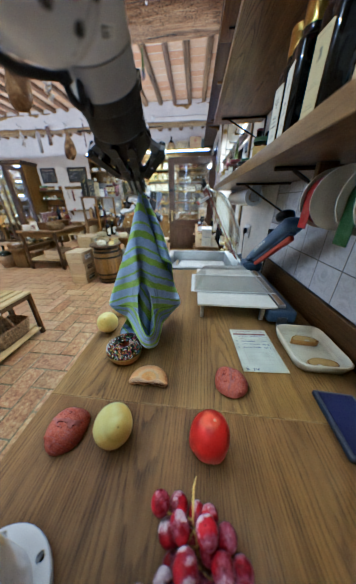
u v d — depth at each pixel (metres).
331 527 0.215
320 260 0.539
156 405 0.345
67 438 0.282
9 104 3.677
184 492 0.242
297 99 0.326
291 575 0.187
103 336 0.525
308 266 0.594
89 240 3.061
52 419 0.325
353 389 0.370
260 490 0.243
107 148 0.265
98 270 2.898
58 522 0.220
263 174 0.504
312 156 0.301
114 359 0.416
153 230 0.397
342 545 0.203
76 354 1.610
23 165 5.304
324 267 0.521
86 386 0.383
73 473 0.260
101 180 5.678
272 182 0.728
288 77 0.339
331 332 0.474
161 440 0.295
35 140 5.424
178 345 0.488
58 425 0.293
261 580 0.185
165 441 0.293
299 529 0.214
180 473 0.259
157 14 1.615
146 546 0.204
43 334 1.857
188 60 2.490
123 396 0.362
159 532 0.193
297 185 0.675
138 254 0.385
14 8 0.075
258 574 0.188
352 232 0.262
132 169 0.293
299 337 0.484
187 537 0.178
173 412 0.333
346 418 0.309
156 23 1.659
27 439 0.298
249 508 0.229
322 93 0.266
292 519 0.220
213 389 0.373
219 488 0.245
